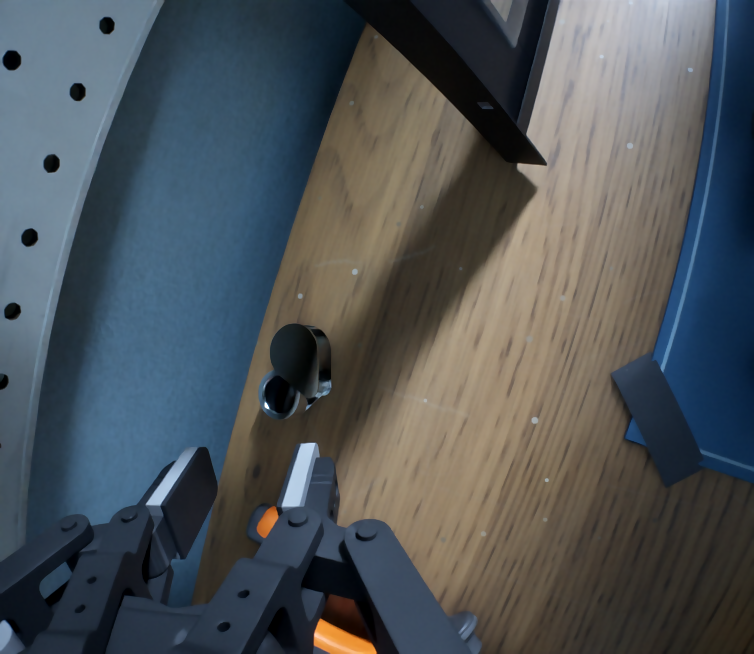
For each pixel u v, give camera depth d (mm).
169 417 243
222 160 222
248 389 248
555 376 186
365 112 232
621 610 164
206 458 157
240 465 247
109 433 207
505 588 185
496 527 190
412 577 92
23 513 146
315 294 235
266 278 285
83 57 121
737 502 150
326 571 108
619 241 178
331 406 226
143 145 179
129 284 196
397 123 224
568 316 185
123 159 172
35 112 115
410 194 218
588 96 186
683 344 164
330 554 107
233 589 85
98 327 187
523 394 190
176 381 241
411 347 212
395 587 89
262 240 270
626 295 176
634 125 177
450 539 197
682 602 154
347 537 106
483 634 187
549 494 182
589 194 185
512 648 180
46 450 176
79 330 178
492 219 201
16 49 101
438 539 200
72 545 105
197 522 142
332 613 218
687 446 159
